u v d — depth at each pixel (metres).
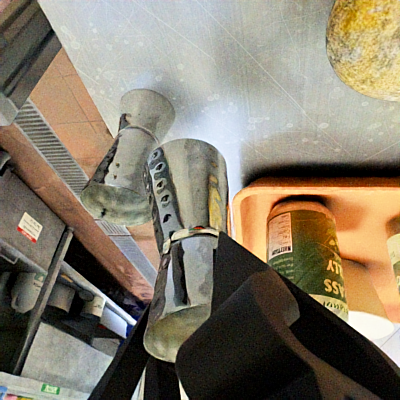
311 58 0.206
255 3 0.183
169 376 0.120
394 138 0.250
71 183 1.619
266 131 0.258
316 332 0.082
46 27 0.304
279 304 0.053
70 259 2.416
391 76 0.170
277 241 0.293
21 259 1.675
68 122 1.282
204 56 0.212
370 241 0.369
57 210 1.851
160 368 0.120
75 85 1.135
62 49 1.028
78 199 1.729
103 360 2.280
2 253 1.637
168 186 0.144
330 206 0.324
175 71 0.224
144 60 0.219
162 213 0.139
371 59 0.163
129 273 2.514
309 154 0.274
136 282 2.658
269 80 0.222
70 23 0.204
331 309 0.247
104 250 2.221
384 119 0.237
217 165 0.159
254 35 0.198
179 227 0.129
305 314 0.086
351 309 0.356
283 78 0.219
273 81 0.222
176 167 0.150
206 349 0.051
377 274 0.435
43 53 0.298
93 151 1.406
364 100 0.226
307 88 0.223
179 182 0.143
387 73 0.169
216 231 0.130
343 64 0.171
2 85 0.260
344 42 0.161
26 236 1.658
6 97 0.257
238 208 0.296
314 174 0.293
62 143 1.384
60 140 1.370
